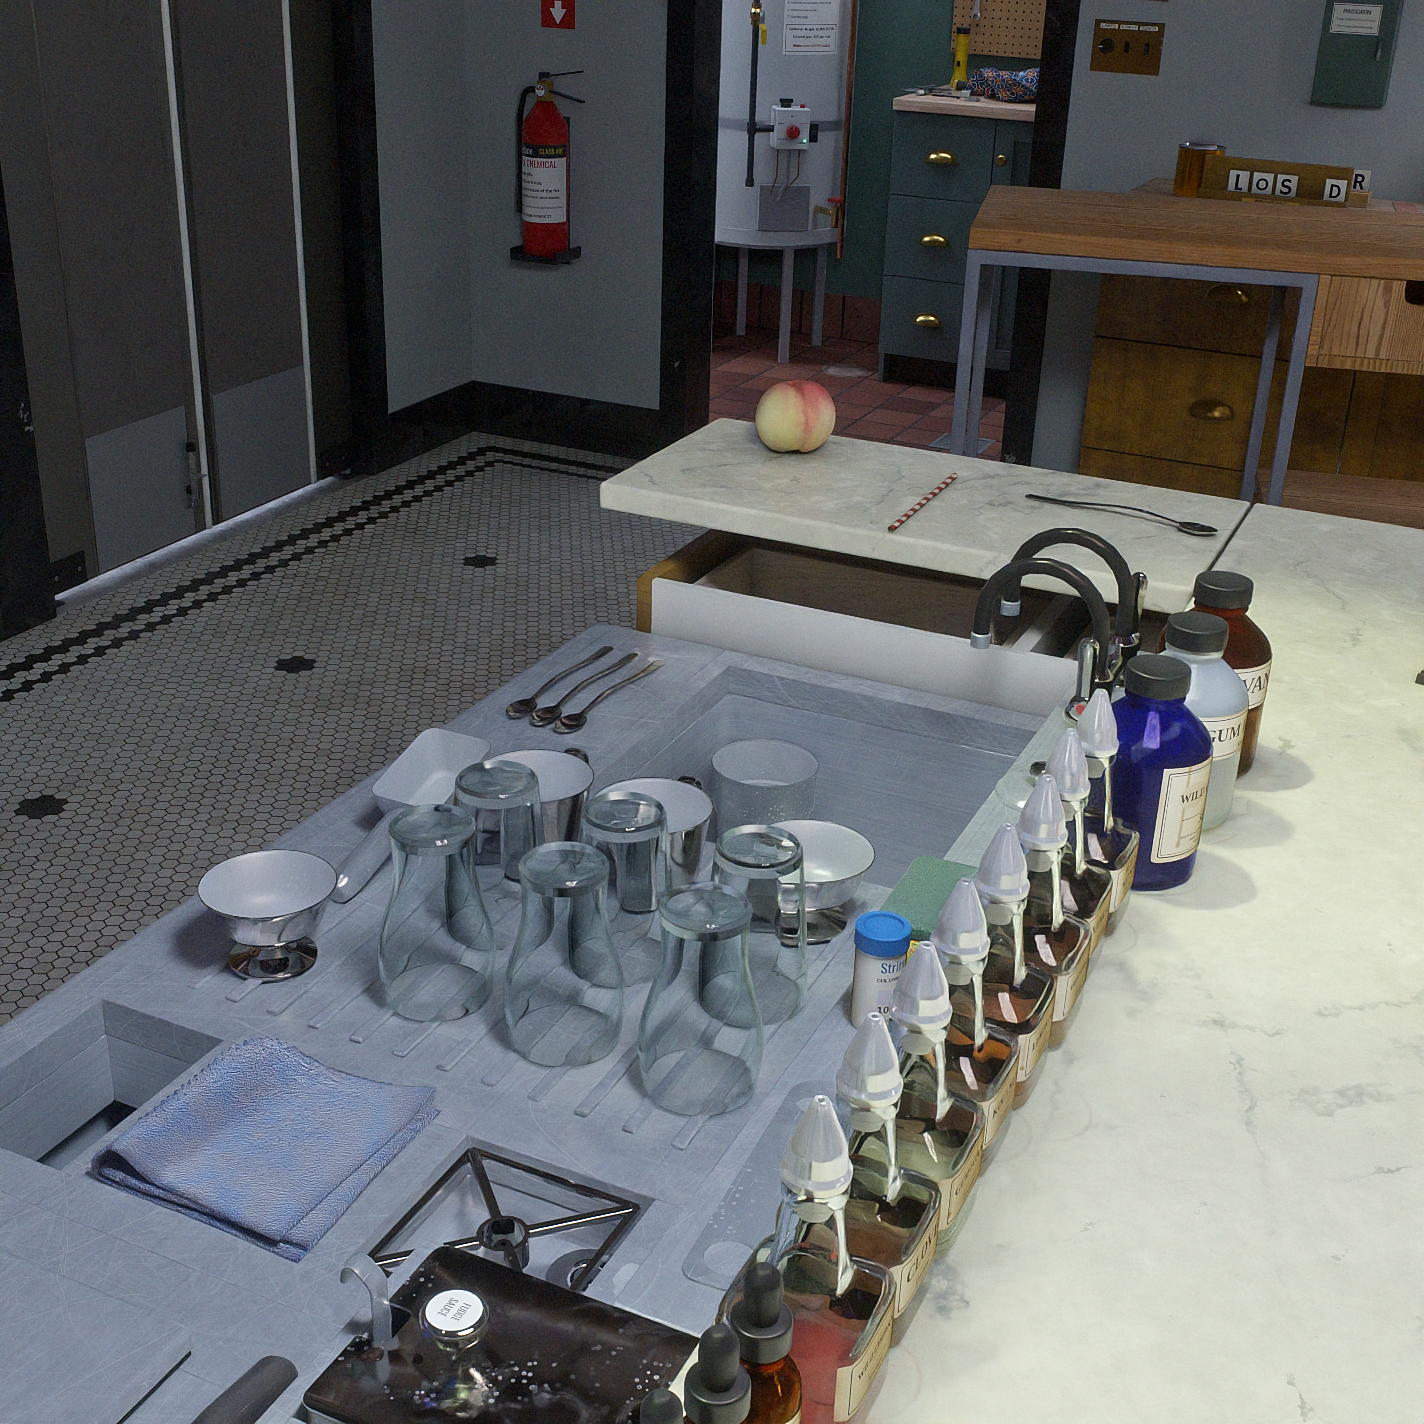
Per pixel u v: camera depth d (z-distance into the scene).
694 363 5.013
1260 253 2.986
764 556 2.039
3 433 3.699
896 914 1.082
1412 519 3.347
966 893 0.835
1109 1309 0.793
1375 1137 0.909
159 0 3.926
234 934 1.243
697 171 4.788
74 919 2.833
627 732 1.655
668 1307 0.876
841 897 1.315
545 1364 0.830
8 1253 0.988
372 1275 0.841
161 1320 0.946
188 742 3.411
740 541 2.053
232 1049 1.165
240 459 4.489
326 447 4.799
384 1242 1.037
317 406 4.728
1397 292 2.964
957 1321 0.783
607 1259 1.097
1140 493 1.864
